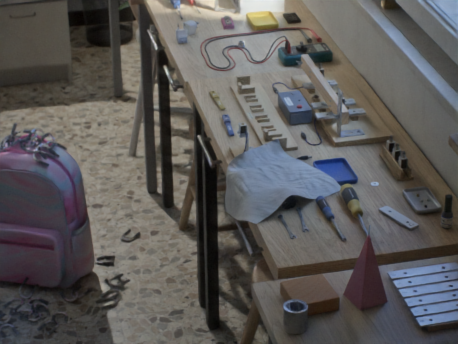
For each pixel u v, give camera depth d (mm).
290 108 3081
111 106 5040
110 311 3763
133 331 3670
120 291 3837
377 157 2926
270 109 3142
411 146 2974
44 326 3690
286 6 3862
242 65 3462
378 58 3230
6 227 3790
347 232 2630
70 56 5189
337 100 3013
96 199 4370
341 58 3497
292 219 2681
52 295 3843
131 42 5634
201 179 3551
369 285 2369
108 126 4880
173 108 4581
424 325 2308
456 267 2479
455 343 2276
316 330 2320
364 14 3189
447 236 2608
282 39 3625
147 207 4316
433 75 2805
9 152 3749
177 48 3577
